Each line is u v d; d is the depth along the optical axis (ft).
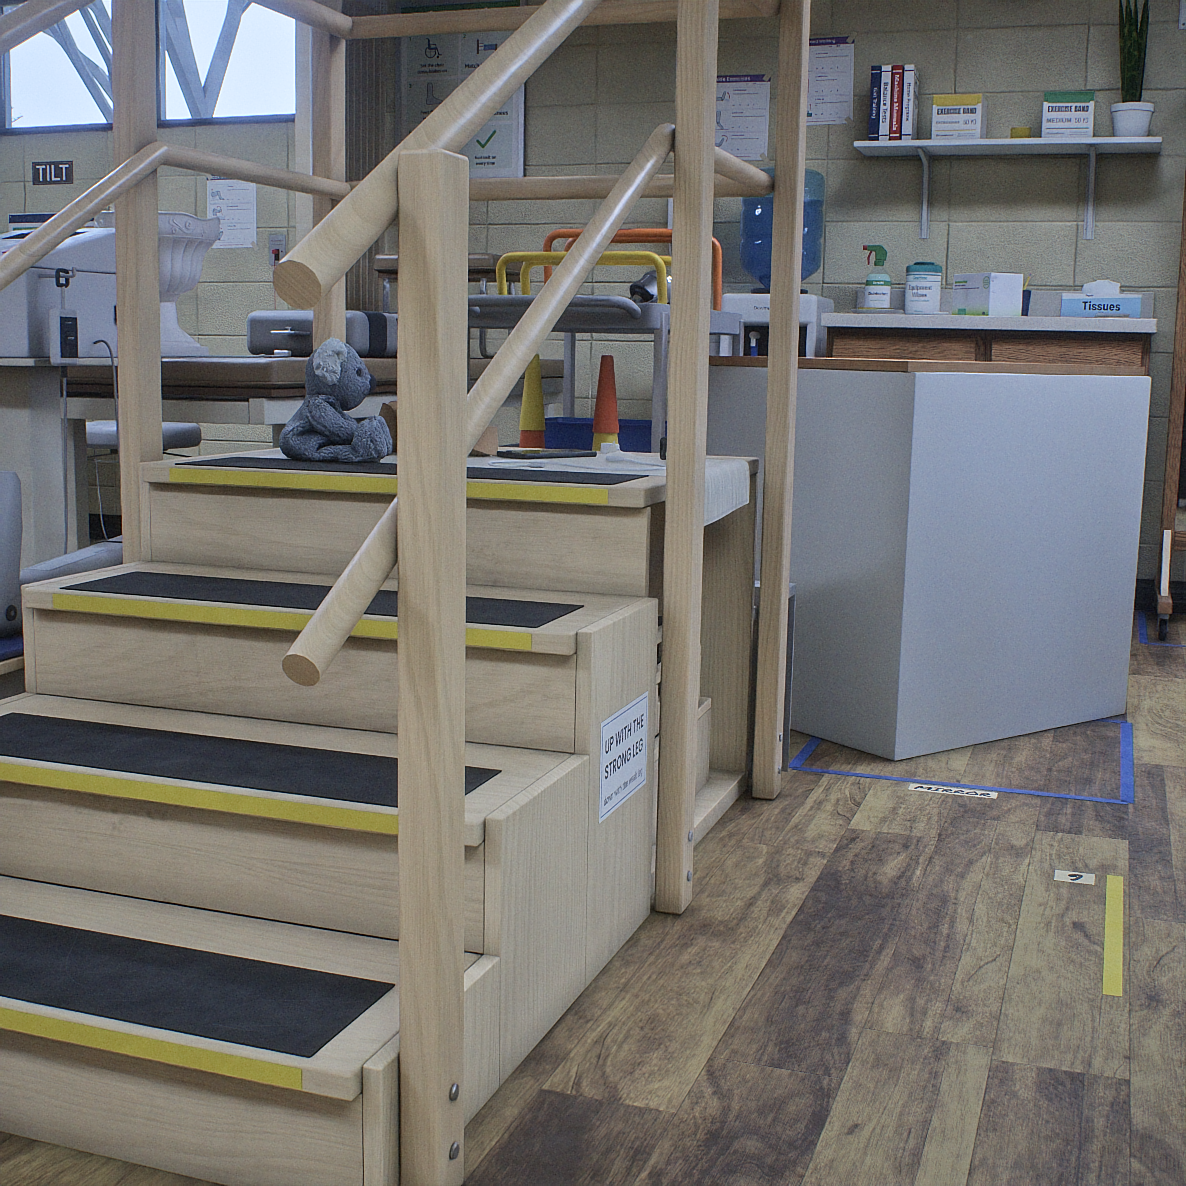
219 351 19.303
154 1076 4.730
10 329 9.374
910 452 9.543
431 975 4.456
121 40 7.377
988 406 9.896
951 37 15.866
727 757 9.151
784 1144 5.029
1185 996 6.247
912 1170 4.873
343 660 6.385
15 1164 4.783
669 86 16.924
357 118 17.015
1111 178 15.558
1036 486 10.301
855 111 16.304
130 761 5.820
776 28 16.445
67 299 9.671
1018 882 7.611
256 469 7.375
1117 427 10.738
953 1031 5.902
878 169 16.316
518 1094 5.342
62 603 6.738
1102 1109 5.285
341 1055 4.528
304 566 7.430
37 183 19.835
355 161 17.095
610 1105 5.276
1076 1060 5.661
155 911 5.648
